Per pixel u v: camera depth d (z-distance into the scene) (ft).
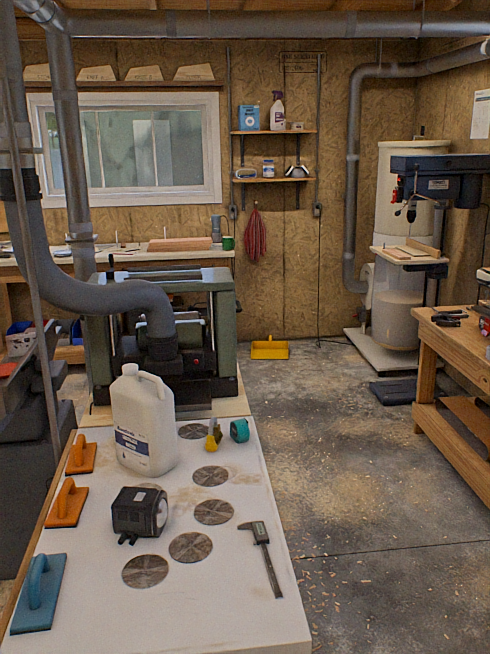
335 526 8.263
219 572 3.993
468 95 11.716
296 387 12.874
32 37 12.896
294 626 3.544
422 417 10.239
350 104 13.408
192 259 13.172
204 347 7.238
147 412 4.897
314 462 9.893
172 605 3.720
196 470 5.201
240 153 14.172
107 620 3.616
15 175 4.795
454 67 11.785
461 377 12.664
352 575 7.341
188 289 6.752
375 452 10.172
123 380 5.092
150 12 7.374
